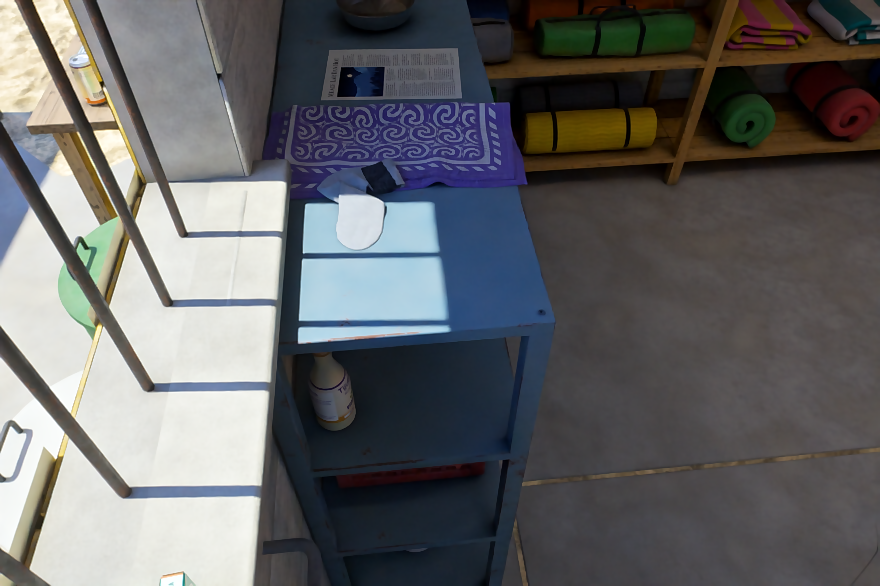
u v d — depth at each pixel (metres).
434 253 0.869
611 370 2.148
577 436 1.988
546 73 2.322
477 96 1.117
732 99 2.619
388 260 0.860
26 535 0.578
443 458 1.023
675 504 1.848
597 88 2.725
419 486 1.352
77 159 1.833
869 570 1.729
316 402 0.996
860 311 2.316
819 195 2.731
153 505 0.598
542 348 0.829
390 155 1.005
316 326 0.787
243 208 0.865
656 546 1.770
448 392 1.103
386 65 1.183
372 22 1.229
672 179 2.751
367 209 0.915
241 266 0.796
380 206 0.918
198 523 0.587
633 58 2.370
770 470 1.916
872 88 3.015
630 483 1.889
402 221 0.910
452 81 1.148
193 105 0.822
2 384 2.109
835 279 2.417
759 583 1.707
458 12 1.319
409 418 1.070
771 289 2.384
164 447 0.636
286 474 1.008
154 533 0.581
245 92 0.919
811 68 2.767
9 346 0.436
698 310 2.318
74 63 1.664
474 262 0.858
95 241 1.608
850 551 1.762
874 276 2.427
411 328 0.785
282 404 0.863
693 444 1.971
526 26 2.465
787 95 2.975
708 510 1.836
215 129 0.851
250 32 0.989
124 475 0.617
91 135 0.583
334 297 0.817
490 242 0.883
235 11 0.890
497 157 1.002
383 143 1.025
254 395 0.675
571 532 1.795
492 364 1.140
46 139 2.976
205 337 0.725
